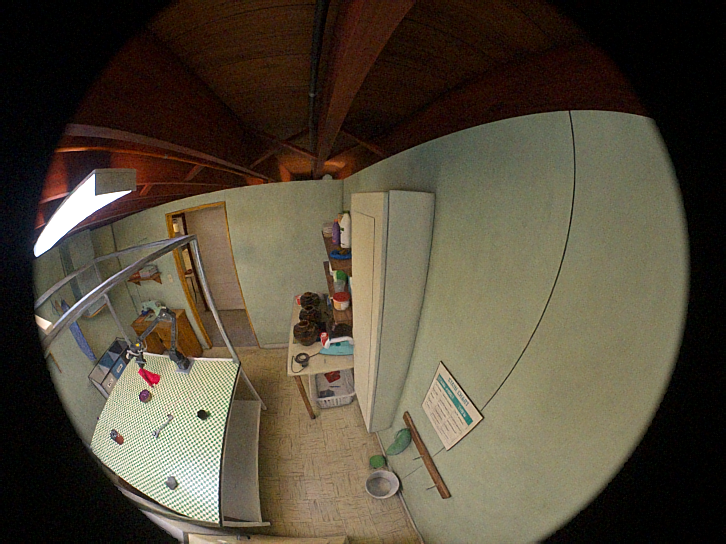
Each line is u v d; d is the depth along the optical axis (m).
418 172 0.545
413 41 0.222
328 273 1.795
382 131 0.961
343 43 0.122
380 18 0.067
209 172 0.957
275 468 0.950
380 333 0.614
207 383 0.982
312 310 1.595
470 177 0.347
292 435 1.309
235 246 1.839
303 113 0.667
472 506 0.206
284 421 1.441
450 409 0.437
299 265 2.113
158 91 0.115
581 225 0.142
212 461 0.475
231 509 0.363
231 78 0.289
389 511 0.643
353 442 1.299
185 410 0.708
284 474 0.913
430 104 0.535
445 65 0.294
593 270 0.129
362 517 0.598
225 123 0.465
